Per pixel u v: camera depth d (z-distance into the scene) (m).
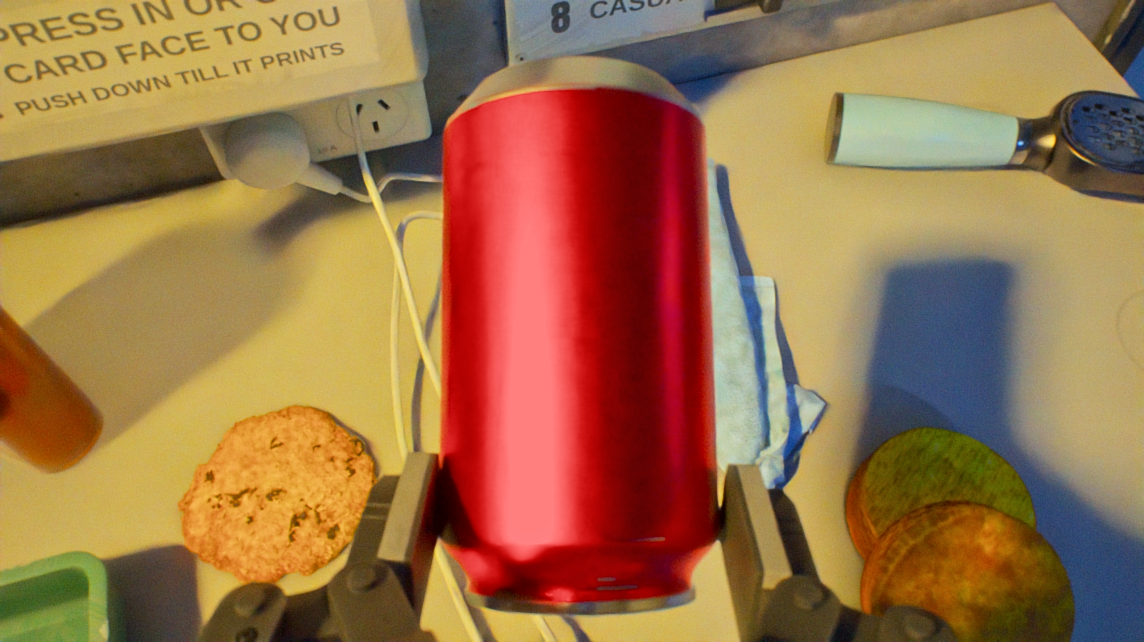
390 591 0.163
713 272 0.476
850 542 0.420
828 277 0.500
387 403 0.460
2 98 0.330
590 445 0.185
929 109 0.510
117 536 0.424
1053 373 0.467
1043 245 0.511
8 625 0.397
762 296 0.489
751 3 0.534
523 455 0.187
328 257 0.510
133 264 0.508
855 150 0.518
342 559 0.417
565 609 0.186
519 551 0.185
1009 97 0.574
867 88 0.580
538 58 0.525
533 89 0.198
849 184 0.536
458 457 0.198
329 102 0.468
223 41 0.336
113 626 0.380
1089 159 0.487
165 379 0.469
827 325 0.483
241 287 0.499
